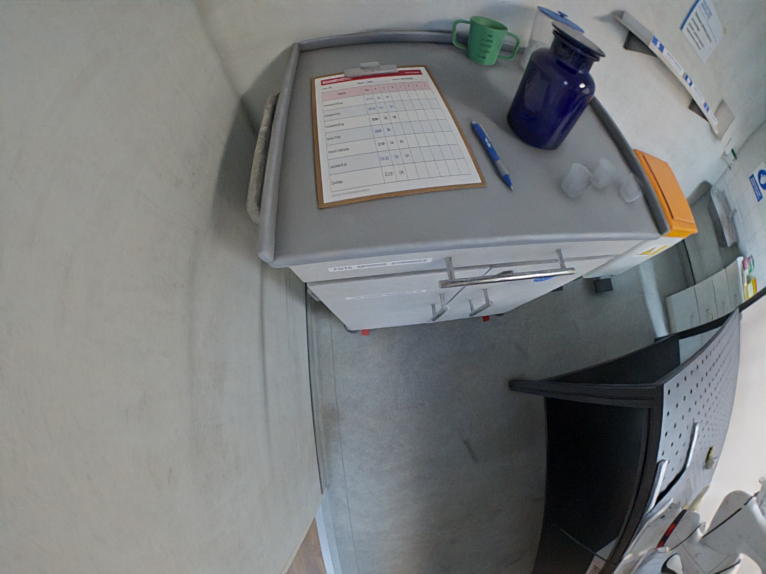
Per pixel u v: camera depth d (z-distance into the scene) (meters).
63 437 0.096
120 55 0.136
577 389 0.646
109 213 0.218
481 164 0.337
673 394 0.304
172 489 0.244
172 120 0.319
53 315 0.128
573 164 0.340
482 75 0.404
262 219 0.293
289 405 0.798
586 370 0.912
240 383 0.525
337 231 0.314
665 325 1.149
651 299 1.206
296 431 0.815
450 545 0.921
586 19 0.269
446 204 0.320
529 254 0.391
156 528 0.172
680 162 0.659
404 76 0.394
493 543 0.903
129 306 0.255
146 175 0.281
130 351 0.246
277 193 0.327
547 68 0.224
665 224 0.286
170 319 0.337
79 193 0.161
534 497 0.964
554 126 0.291
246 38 0.396
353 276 0.419
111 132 0.191
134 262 0.268
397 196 0.325
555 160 0.341
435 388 1.150
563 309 1.222
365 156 0.339
